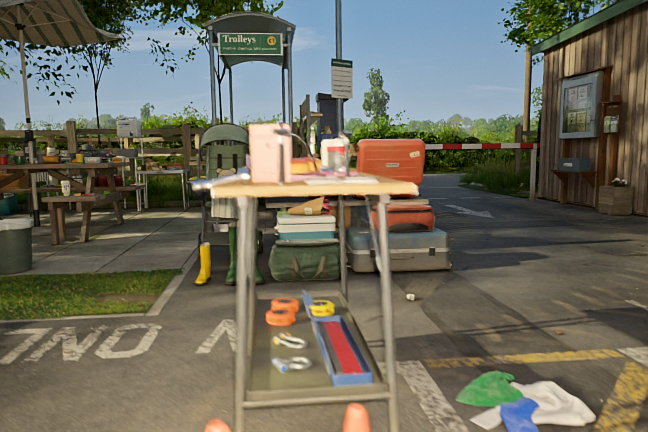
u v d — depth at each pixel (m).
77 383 1.847
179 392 1.767
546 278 3.262
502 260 3.810
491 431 1.497
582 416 1.528
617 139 6.507
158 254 4.217
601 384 1.787
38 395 1.758
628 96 6.324
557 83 7.855
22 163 5.117
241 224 1.198
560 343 2.167
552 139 8.051
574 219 5.975
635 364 1.946
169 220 6.351
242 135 3.786
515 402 1.622
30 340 2.280
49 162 5.008
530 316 2.524
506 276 3.327
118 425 1.557
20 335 2.348
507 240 4.648
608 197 6.302
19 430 1.535
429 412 1.608
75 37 5.806
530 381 1.817
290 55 5.217
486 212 6.744
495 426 1.524
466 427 1.519
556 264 3.655
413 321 2.472
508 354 2.059
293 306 1.878
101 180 6.006
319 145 6.294
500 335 2.271
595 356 2.025
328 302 1.883
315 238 3.553
